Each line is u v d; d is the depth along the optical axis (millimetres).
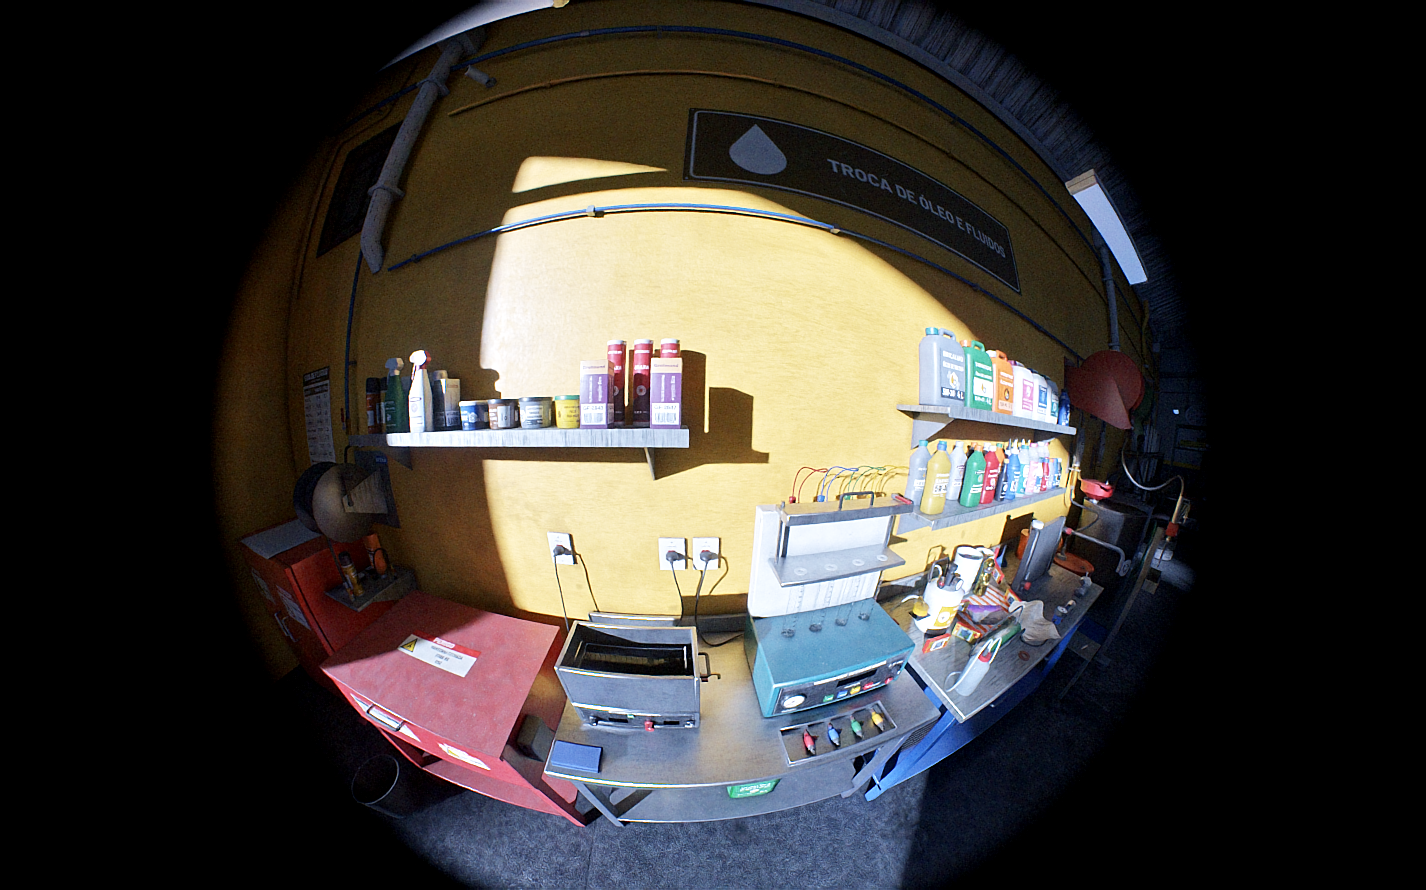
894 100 645
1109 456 1373
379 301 617
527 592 888
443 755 309
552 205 676
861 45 534
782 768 395
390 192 459
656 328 796
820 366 859
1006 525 1118
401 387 572
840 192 752
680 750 457
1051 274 904
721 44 533
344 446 685
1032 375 793
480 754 289
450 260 654
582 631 625
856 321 846
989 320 899
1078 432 1051
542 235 696
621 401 749
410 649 466
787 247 786
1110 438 1325
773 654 633
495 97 467
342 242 487
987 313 892
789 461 897
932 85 604
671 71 555
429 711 319
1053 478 864
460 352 729
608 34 453
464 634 633
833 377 868
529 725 433
